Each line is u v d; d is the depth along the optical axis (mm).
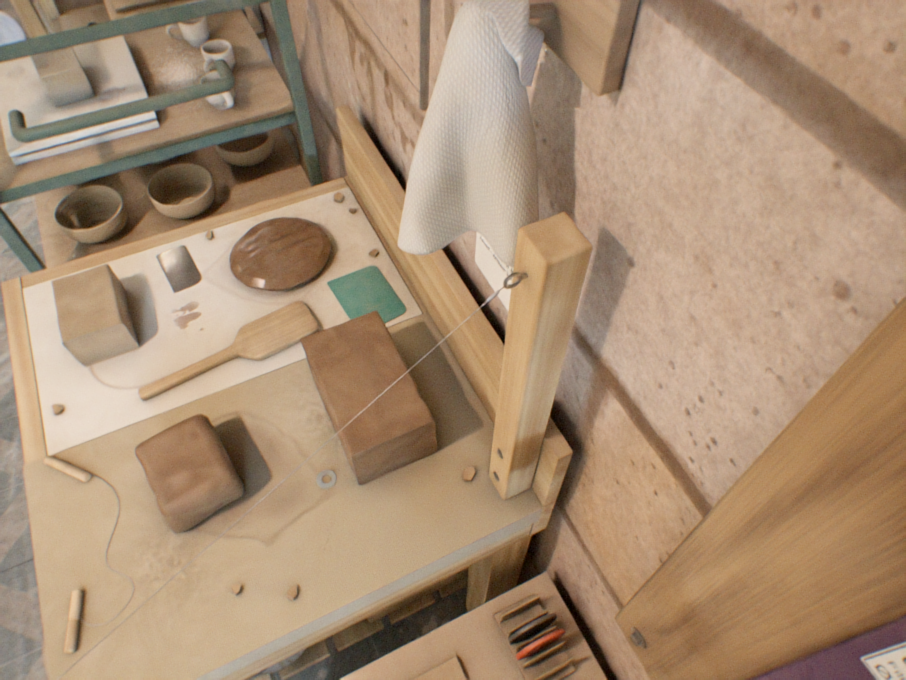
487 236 612
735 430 503
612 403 683
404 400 865
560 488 935
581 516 898
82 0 2648
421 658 996
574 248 504
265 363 1012
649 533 715
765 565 458
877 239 335
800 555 418
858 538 366
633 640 735
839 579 393
